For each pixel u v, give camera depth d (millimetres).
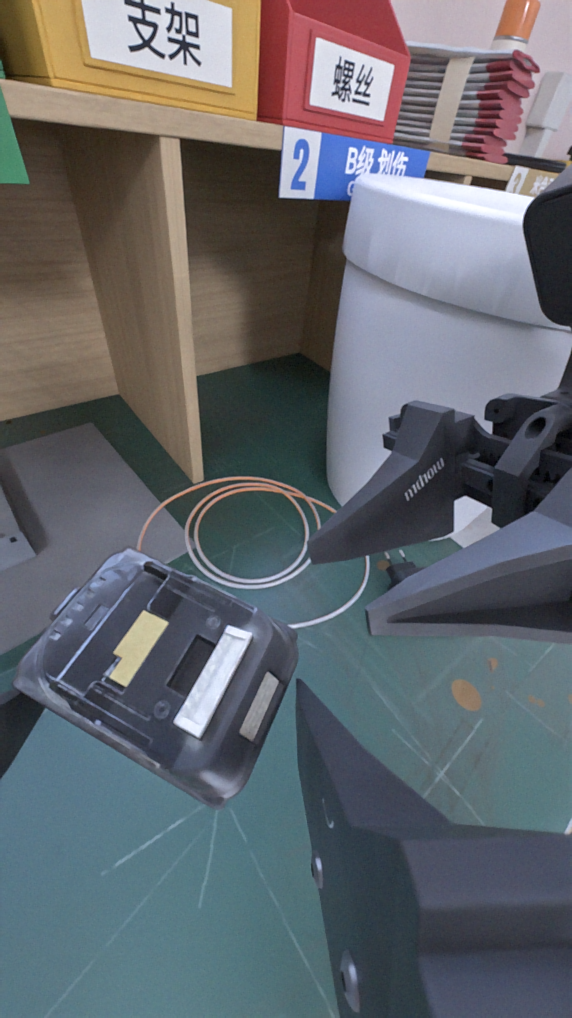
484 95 443
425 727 312
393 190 251
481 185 762
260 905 229
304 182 329
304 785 91
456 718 320
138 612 106
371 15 349
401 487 147
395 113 365
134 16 220
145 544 405
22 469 462
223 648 96
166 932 217
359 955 54
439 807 274
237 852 245
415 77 473
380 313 298
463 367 279
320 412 647
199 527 436
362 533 143
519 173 504
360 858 53
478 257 231
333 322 704
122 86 237
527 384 278
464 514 414
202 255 563
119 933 215
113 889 227
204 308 617
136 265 364
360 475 413
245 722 91
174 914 222
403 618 106
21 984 198
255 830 254
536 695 342
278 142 298
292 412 637
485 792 284
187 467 479
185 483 484
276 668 100
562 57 854
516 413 148
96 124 229
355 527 140
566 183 106
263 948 217
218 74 261
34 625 330
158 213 293
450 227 231
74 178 404
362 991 53
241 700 90
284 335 758
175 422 449
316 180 335
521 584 114
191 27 238
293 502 478
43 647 99
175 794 262
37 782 258
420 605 107
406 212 246
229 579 391
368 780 68
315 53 287
